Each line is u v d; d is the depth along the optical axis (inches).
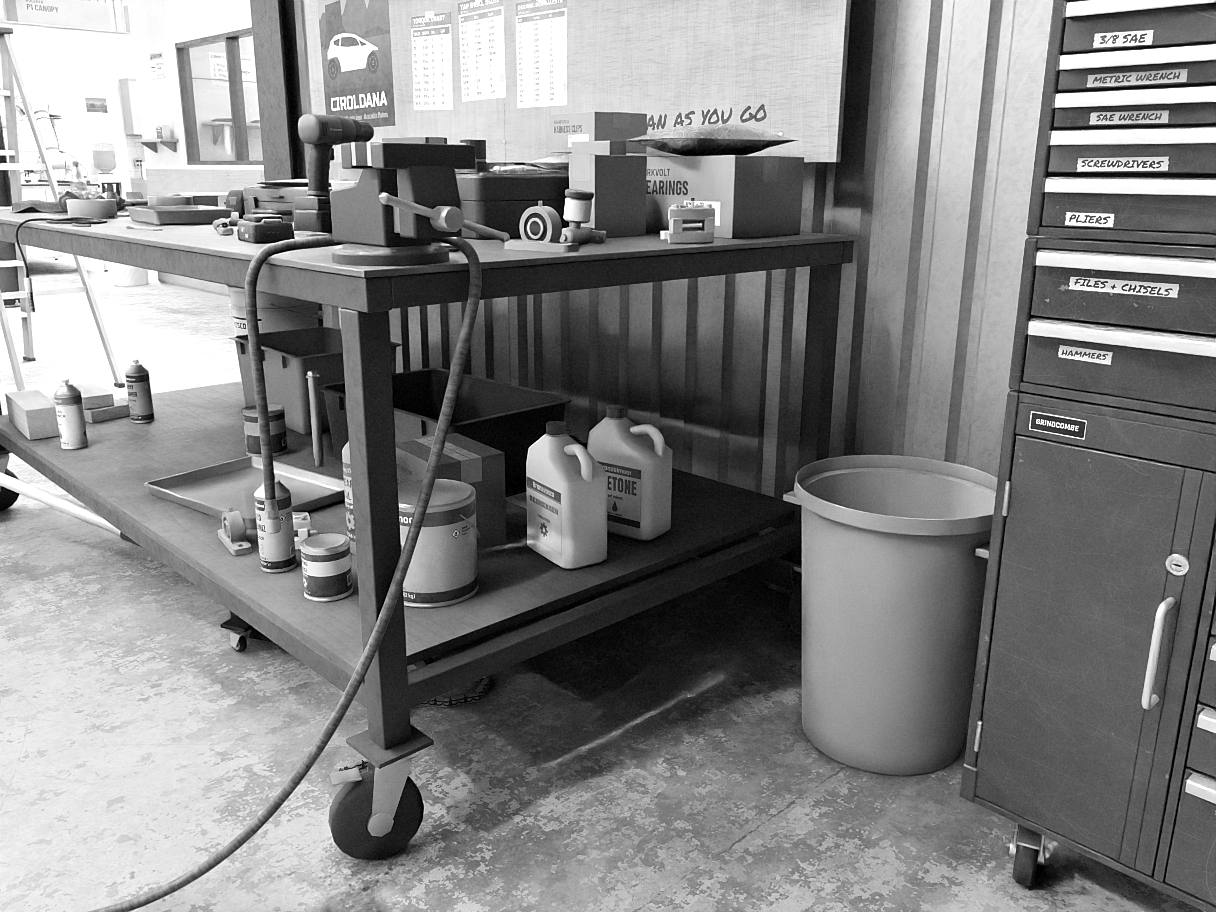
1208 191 45.39
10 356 185.69
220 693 83.85
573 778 72.45
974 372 85.70
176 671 87.47
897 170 86.48
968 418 86.87
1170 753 52.11
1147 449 50.20
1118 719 53.76
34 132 194.91
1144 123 47.62
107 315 296.32
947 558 67.37
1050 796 57.44
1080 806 56.23
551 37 107.01
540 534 79.49
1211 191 45.31
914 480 79.99
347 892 60.91
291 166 157.11
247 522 85.56
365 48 132.80
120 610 99.42
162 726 78.86
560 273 62.13
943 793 70.98
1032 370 53.68
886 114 87.22
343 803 61.69
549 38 107.26
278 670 87.75
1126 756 53.82
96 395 121.52
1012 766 58.84
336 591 71.69
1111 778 54.64
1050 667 56.01
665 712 81.35
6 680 85.76
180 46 333.44
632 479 82.43
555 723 79.63
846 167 90.00
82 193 106.26
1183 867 52.70
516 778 72.41
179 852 64.37
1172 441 49.29
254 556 79.88
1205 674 50.16
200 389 139.75
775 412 95.36
